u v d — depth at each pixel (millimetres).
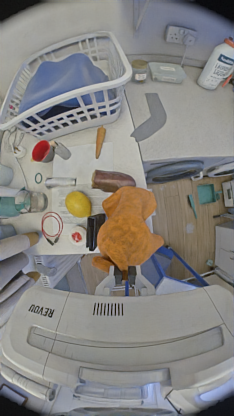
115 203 367
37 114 241
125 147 379
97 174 332
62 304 74
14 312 57
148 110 369
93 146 387
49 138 381
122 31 190
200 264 1218
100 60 324
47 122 281
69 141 395
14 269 251
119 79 180
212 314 54
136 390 254
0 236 349
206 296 70
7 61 175
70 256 925
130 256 137
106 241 139
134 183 327
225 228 1011
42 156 393
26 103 224
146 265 955
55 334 51
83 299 81
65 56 268
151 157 373
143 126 369
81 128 374
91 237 268
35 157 359
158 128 365
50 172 403
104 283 106
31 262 591
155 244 193
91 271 1326
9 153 422
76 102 252
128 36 217
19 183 417
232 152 343
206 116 348
